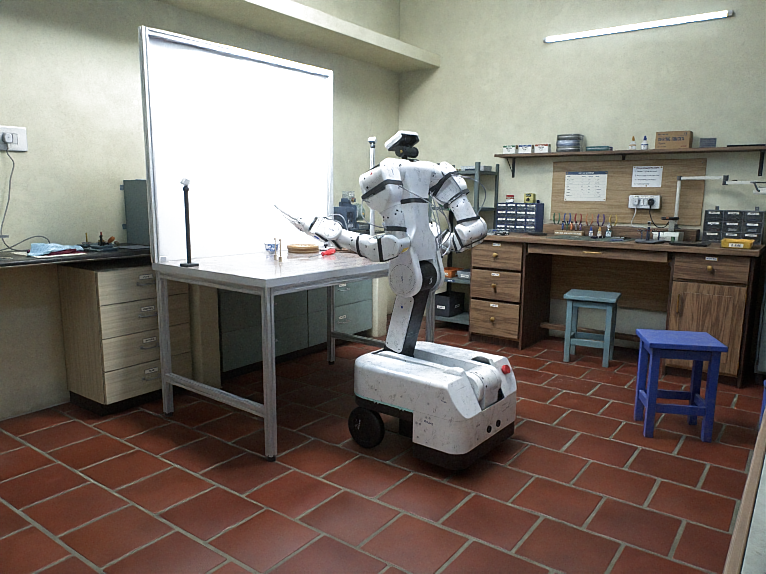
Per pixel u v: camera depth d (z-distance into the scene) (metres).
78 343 2.905
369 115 4.819
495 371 2.464
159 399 3.113
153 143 2.669
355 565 1.748
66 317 2.944
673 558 1.798
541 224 4.474
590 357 3.996
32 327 2.882
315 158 3.513
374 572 1.716
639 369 2.844
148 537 1.878
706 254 3.380
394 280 2.496
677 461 2.450
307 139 3.445
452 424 2.230
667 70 3.875
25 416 2.863
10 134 2.682
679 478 2.304
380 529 1.939
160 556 1.781
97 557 1.774
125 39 3.105
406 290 2.465
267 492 2.166
